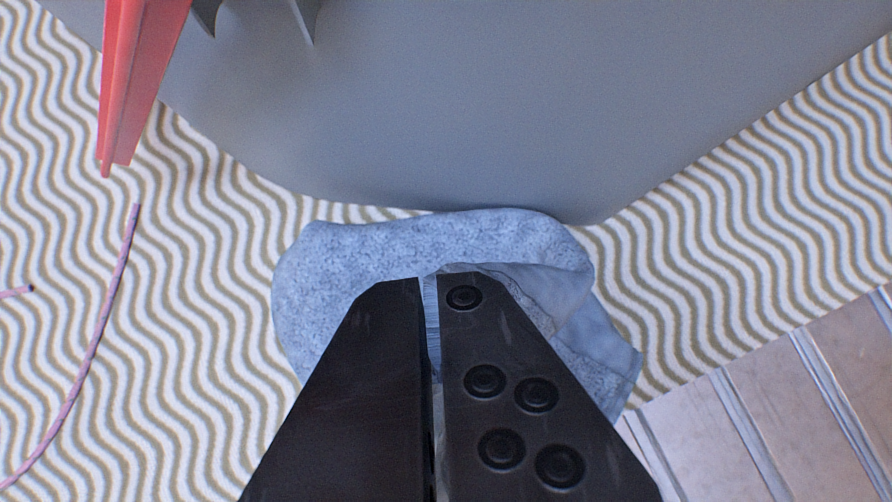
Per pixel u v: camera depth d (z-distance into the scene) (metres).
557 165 0.227
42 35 0.363
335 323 0.286
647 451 0.313
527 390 0.108
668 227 0.324
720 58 0.138
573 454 0.098
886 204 0.323
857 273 0.316
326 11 0.137
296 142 0.234
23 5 0.368
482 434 0.102
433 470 0.117
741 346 0.310
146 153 0.344
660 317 0.314
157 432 0.311
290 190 0.331
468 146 0.217
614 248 0.323
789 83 0.146
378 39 0.147
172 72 0.185
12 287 0.330
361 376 0.116
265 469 0.102
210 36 0.134
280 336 0.299
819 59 0.133
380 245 0.282
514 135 0.201
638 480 0.093
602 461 0.096
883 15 0.115
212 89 0.192
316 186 0.301
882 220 0.321
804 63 0.136
